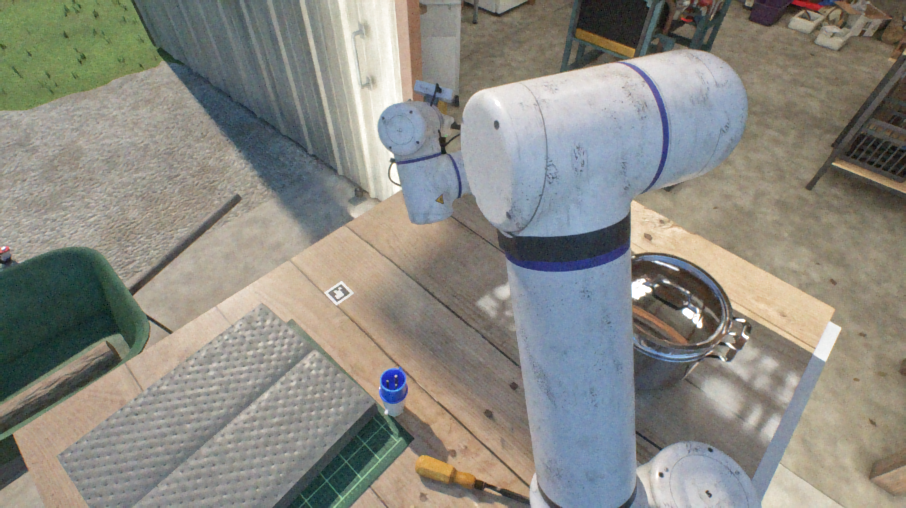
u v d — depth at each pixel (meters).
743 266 1.329
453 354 1.123
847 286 2.391
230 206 1.971
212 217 1.932
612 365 0.475
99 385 1.051
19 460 1.420
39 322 1.610
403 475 0.941
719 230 2.638
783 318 1.214
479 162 0.433
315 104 2.558
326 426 0.938
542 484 0.588
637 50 2.827
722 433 1.012
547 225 0.414
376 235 1.376
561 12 4.587
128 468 0.877
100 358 1.506
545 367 0.486
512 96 0.380
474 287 1.258
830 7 4.407
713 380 1.094
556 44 4.125
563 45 4.116
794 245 2.574
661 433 1.009
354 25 1.930
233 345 1.054
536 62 3.897
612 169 0.398
